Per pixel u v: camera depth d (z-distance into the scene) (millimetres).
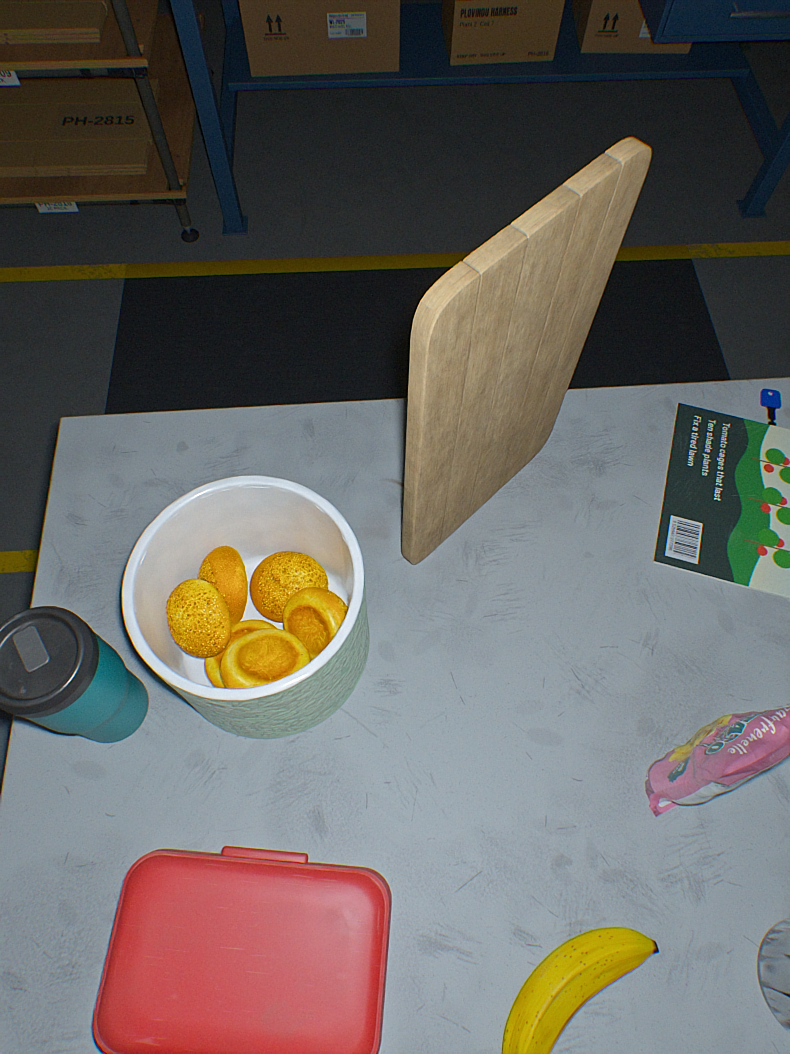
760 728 542
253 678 591
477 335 468
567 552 754
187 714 677
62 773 653
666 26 1551
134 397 1728
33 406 1726
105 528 763
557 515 773
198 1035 506
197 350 1792
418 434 515
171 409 1713
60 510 772
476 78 1982
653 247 1961
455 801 645
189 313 1844
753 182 1977
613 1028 571
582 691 690
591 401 840
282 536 692
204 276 1902
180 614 615
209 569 648
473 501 736
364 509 775
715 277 1926
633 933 579
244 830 633
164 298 1866
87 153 1839
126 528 763
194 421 824
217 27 2409
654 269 1924
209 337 1811
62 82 1966
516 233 429
